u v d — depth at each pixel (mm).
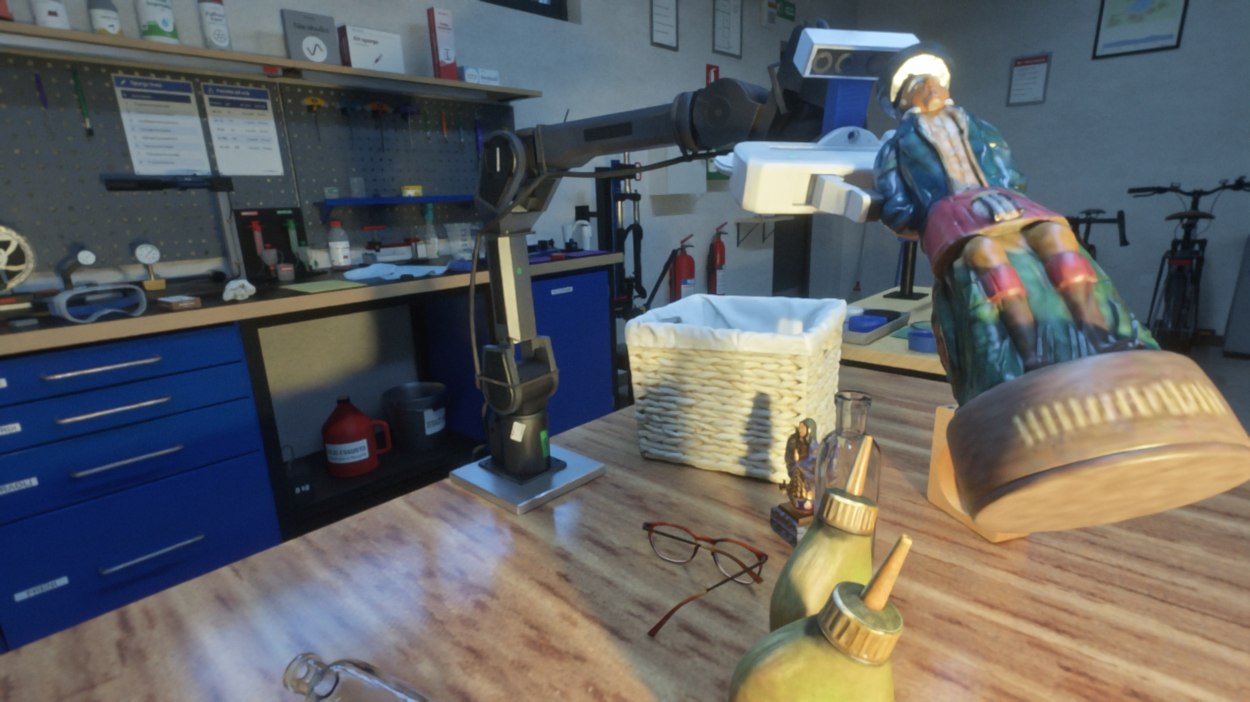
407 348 2715
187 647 566
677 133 597
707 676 514
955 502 749
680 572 653
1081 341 290
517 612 598
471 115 2746
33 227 1782
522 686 509
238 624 594
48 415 1403
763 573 648
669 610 595
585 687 506
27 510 1403
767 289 4982
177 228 2025
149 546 1583
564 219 3270
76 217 1845
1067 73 4560
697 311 1046
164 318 1512
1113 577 630
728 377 819
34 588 1433
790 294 5802
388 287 1918
